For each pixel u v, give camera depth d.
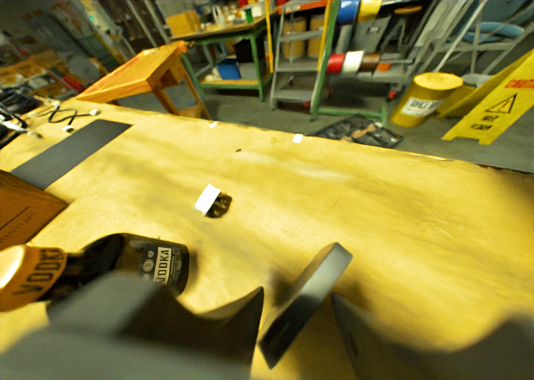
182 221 0.223
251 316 0.083
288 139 0.293
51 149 0.455
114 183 0.306
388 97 1.619
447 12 1.063
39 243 0.245
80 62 3.966
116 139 0.423
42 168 0.393
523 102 0.937
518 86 0.909
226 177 0.261
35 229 0.258
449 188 0.184
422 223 0.167
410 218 0.172
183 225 0.219
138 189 0.282
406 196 0.188
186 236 0.207
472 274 0.136
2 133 0.630
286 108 1.955
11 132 0.635
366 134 1.235
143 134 0.413
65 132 0.525
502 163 1.029
